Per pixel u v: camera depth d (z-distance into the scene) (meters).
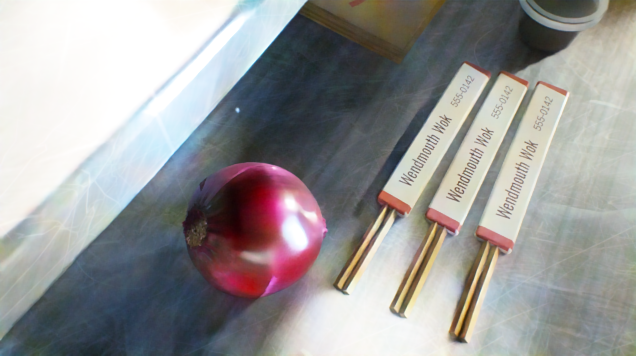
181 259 0.358
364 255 0.363
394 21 0.468
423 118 0.435
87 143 0.134
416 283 0.354
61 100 0.140
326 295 0.351
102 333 0.331
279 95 0.438
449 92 0.442
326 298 0.350
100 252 0.357
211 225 0.294
